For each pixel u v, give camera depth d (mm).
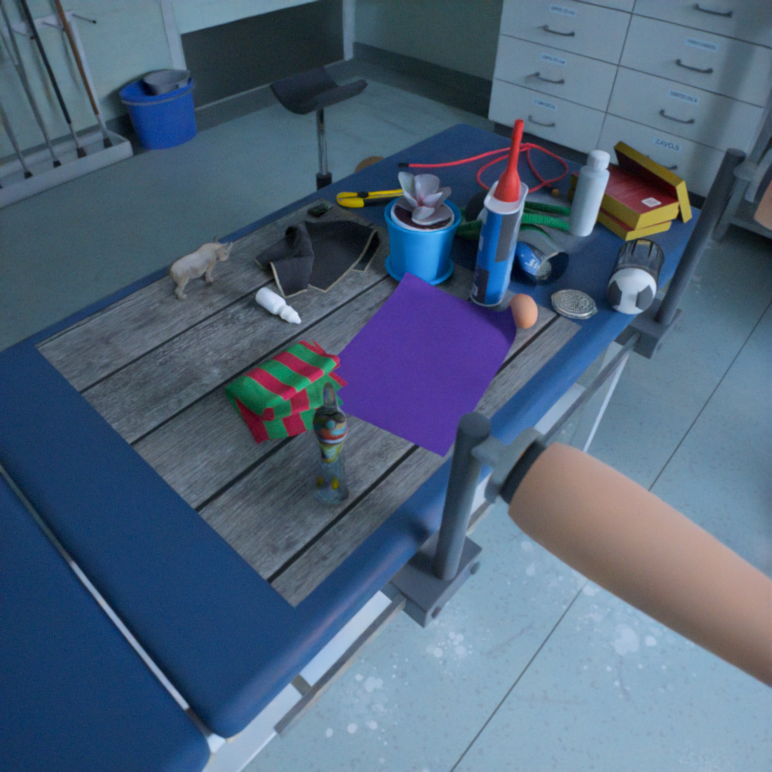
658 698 1138
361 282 952
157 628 560
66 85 2610
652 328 990
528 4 2440
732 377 1781
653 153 2436
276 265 937
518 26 2525
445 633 1230
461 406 767
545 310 910
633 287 859
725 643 371
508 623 1246
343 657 617
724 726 1099
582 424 1447
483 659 1193
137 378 795
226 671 534
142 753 484
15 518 642
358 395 778
